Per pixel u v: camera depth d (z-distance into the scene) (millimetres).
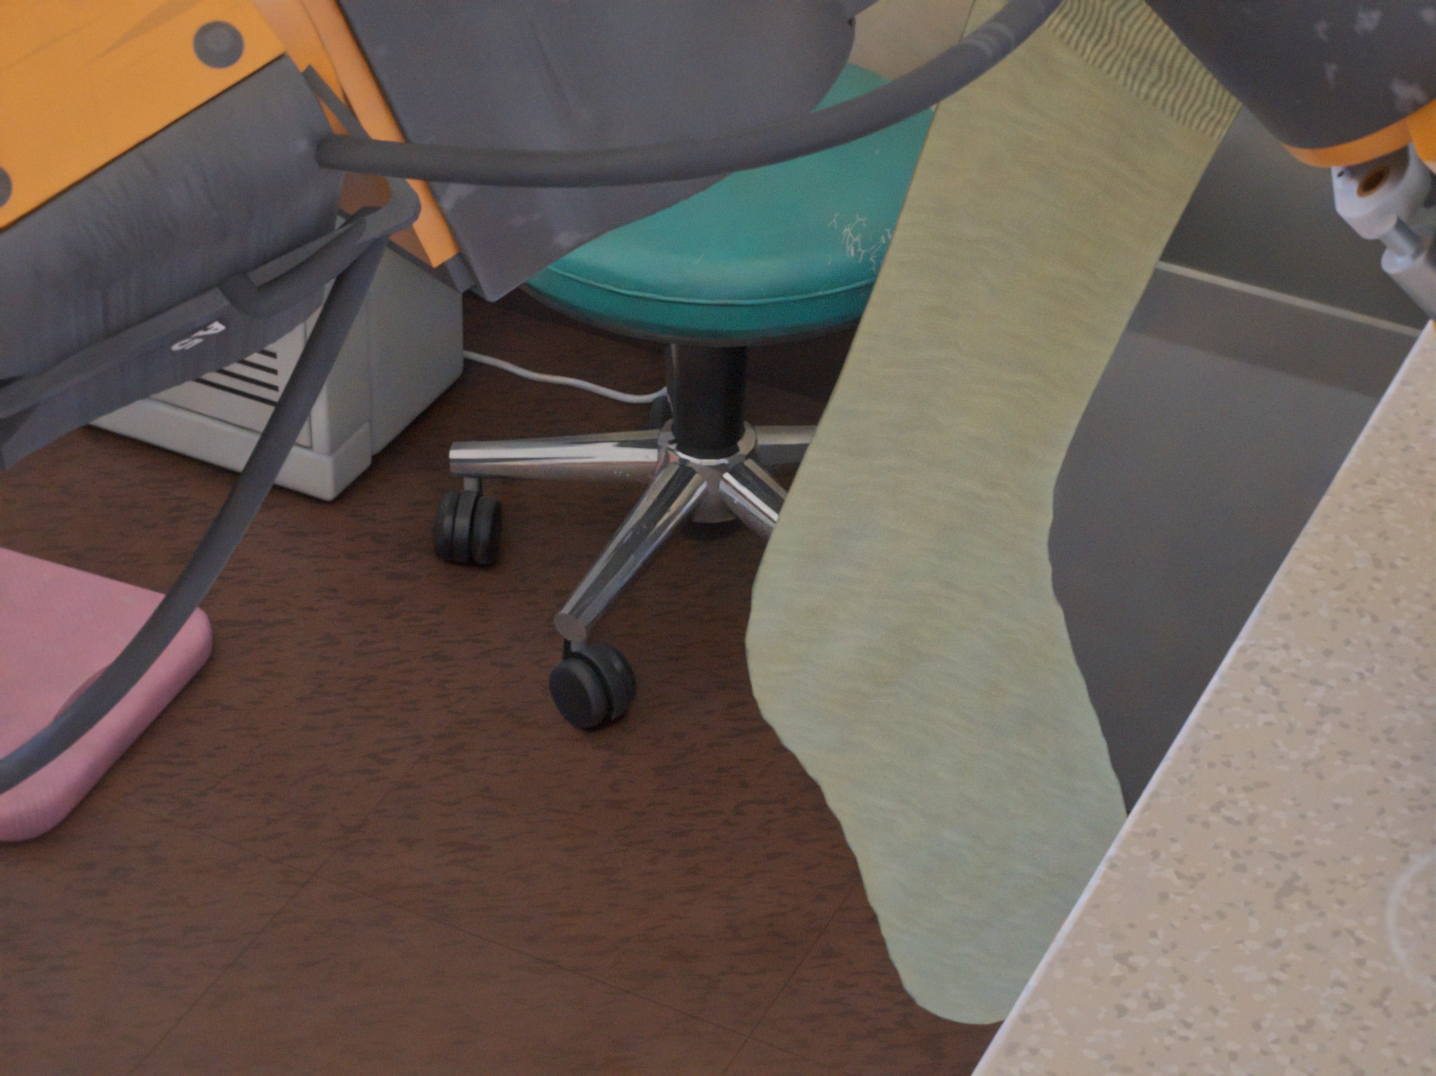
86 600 2153
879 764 829
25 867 1970
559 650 2168
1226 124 733
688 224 1942
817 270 1926
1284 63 437
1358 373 1774
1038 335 772
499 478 2218
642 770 2065
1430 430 778
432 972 1903
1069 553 1943
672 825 2021
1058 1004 607
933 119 716
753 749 2086
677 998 1891
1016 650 827
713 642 2181
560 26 381
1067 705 848
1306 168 1987
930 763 836
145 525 2275
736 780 2060
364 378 2280
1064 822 873
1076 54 728
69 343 363
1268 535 1866
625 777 2059
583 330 2510
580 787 2049
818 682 800
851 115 318
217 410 2292
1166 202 751
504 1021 1871
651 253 1923
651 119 387
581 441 2191
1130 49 725
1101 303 769
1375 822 654
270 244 362
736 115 392
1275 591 720
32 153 340
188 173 344
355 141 347
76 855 1980
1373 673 696
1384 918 630
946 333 758
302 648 2161
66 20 343
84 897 1949
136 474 2327
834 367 2419
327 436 2255
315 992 1886
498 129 383
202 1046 1846
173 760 2059
